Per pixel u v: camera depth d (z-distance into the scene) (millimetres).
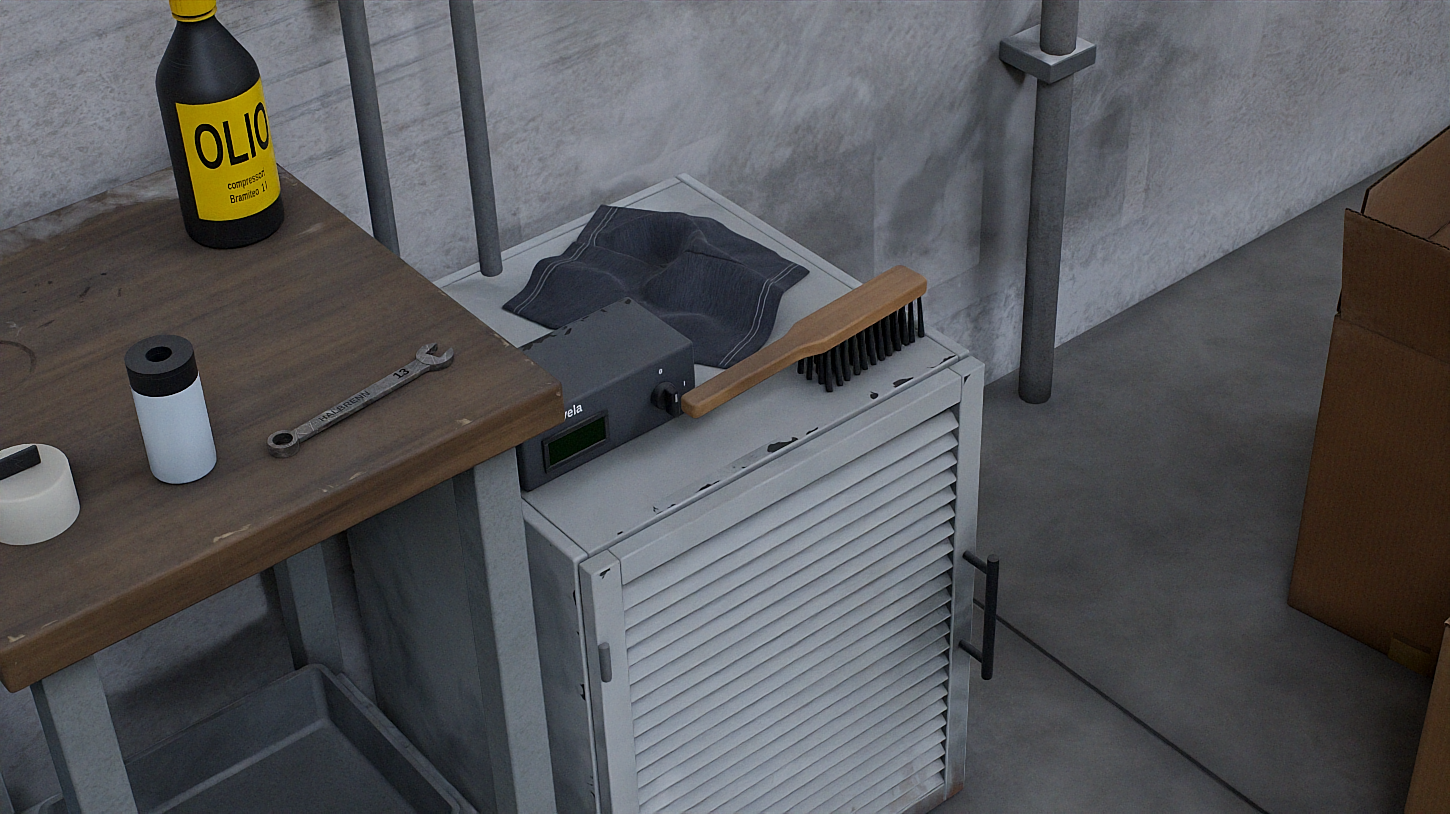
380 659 2340
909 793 2335
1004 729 2463
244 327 1740
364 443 1613
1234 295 3134
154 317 1755
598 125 2310
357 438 1619
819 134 2537
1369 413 2386
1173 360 3013
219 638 2303
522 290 2156
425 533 2084
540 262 2167
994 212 2818
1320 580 2551
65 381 1689
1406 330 2293
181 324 1746
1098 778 2398
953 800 2380
